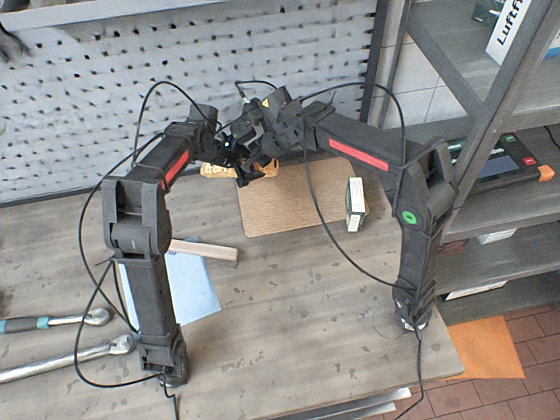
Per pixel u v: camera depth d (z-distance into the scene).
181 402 0.785
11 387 0.816
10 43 0.745
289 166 1.141
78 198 1.110
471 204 1.014
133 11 0.665
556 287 1.678
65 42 0.782
